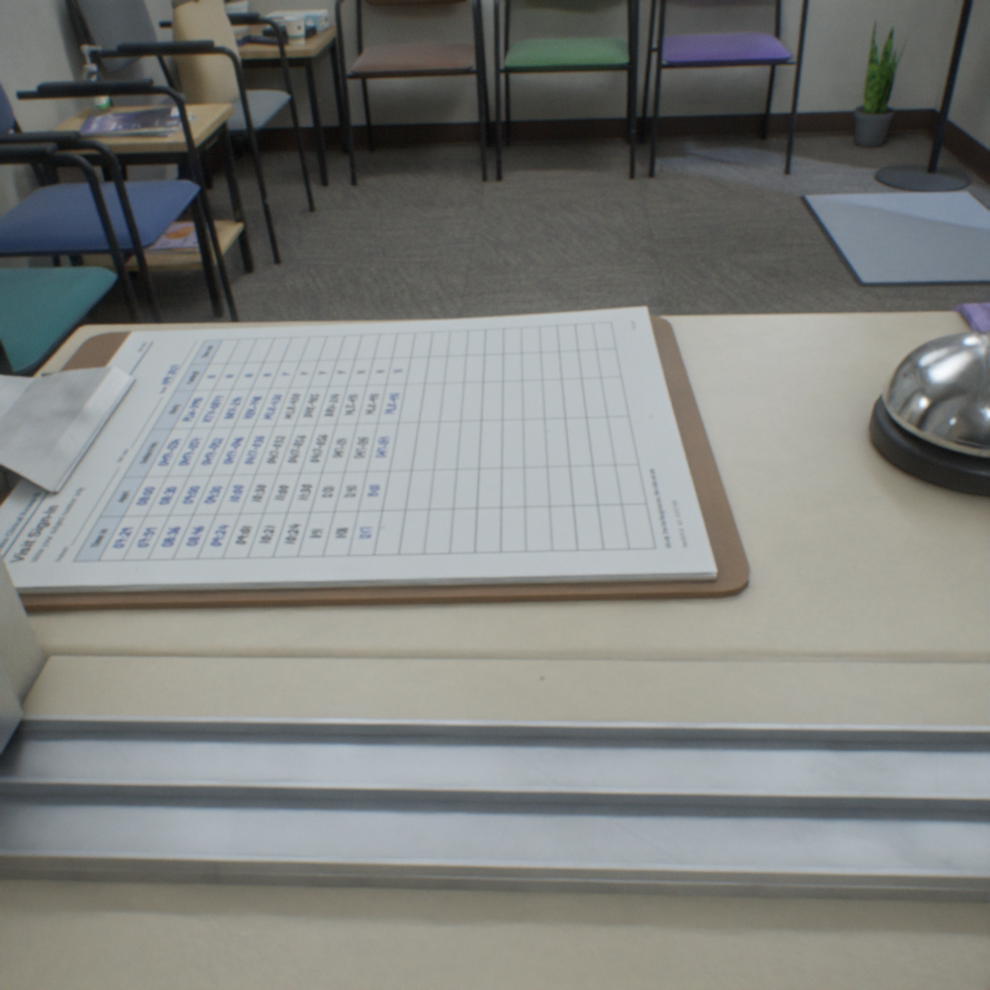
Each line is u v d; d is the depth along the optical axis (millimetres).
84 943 241
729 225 3360
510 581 343
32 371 2644
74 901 250
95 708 306
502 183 3861
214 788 266
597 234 3340
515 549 354
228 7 3853
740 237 3261
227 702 306
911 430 387
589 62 3621
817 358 481
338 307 2917
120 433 436
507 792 260
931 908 239
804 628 323
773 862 245
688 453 409
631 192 3701
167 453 420
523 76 4170
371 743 282
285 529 370
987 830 250
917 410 384
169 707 305
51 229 2226
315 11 3957
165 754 282
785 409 442
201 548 362
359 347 499
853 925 236
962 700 294
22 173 2670
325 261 3235
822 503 381
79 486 401
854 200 3497
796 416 436
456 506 378
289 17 3671
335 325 522
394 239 3382
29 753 284
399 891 249
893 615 326
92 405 446
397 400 451
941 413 376
